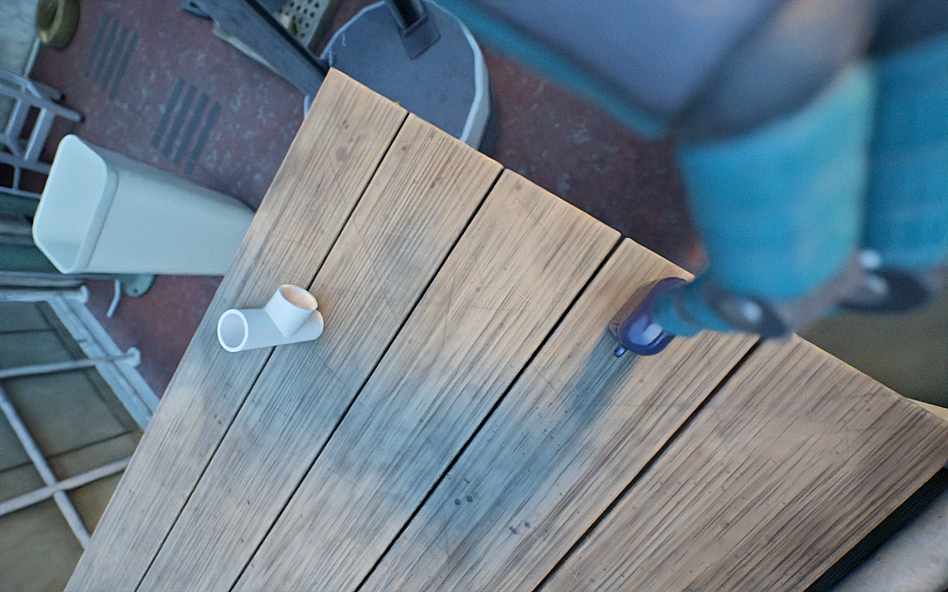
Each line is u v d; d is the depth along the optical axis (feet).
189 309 4.862
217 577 1.030
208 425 1.051
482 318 0.761
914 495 0.695
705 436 0.617
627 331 0.507
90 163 3.256
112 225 3.021
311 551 0.912
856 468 0.548
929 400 0.774
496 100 3.384
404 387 0.824
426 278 0.808
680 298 0.219
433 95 2.710
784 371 0.580
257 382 0.985
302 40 4.051
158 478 1.127
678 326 0.237
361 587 0.863
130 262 3.312
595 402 0.680
